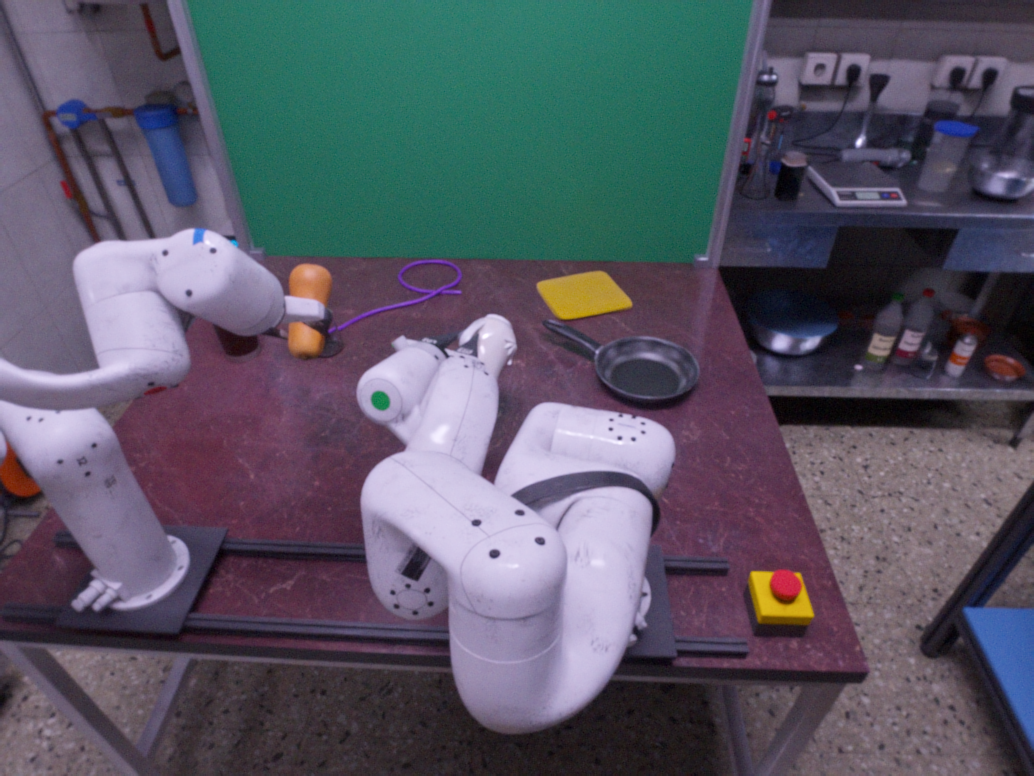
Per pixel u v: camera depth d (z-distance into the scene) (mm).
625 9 1341
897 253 2396
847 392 2122
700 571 954
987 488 2094
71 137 2248
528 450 651
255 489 1098
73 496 760
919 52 1968
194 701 1580
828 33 1949
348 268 1694
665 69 1410
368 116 1507
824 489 2100
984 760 1451
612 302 1530
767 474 1114
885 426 2331
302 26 1392
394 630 875
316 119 1517
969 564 1867
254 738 1512
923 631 1705
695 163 1536
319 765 1465
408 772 1454
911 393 2113
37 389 522
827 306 2260
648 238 1664
